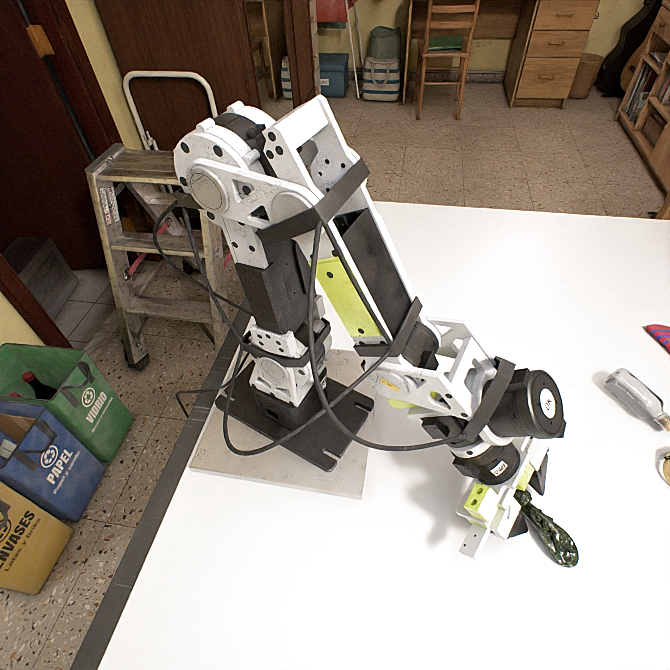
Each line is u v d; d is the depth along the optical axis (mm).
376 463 596
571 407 644
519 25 3474
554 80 3314
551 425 380
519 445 490
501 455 457
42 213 2030
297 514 553
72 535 1381
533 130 3229
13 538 1162
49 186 1937
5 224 2055
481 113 3471
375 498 563
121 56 1799
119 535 1376
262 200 330
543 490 536
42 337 1589
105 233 1512
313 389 574
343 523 544
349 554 519
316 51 3350
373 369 376
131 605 492
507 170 2843
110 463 1544
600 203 2542
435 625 468
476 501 455
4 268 1404
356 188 340
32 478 1203
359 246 356
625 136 3108
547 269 855
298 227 323
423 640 460
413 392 406
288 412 566
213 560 520
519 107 3524
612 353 709
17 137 1772
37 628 1214
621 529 527
